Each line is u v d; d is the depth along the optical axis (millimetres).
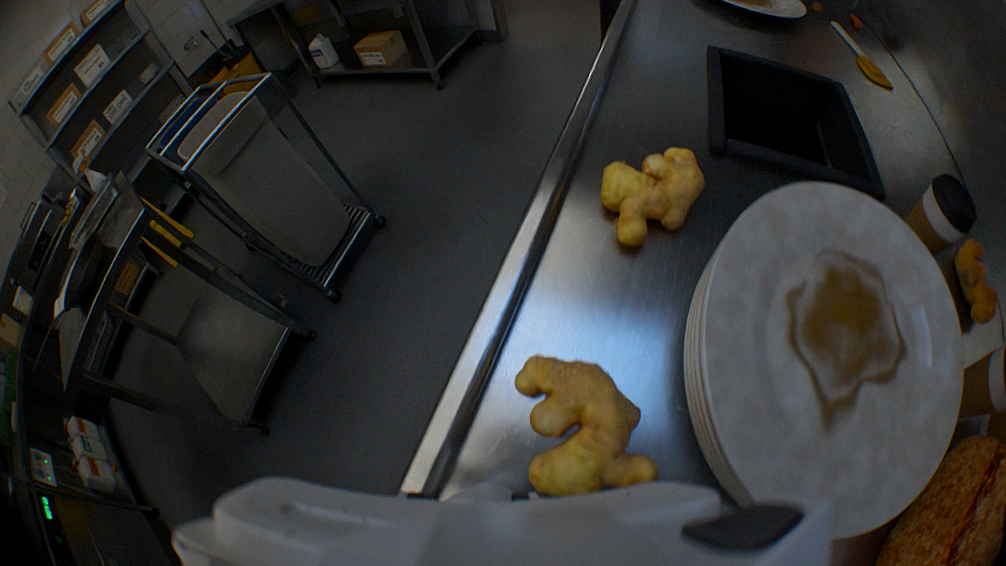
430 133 1863
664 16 541
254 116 851
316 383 1148
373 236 1515
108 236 539
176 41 1701
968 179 225
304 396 1119
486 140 1748
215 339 1126
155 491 788
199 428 1037
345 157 1894
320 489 110
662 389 226
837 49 445
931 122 311
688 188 282
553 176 333
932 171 264
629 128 381
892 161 290
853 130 320
